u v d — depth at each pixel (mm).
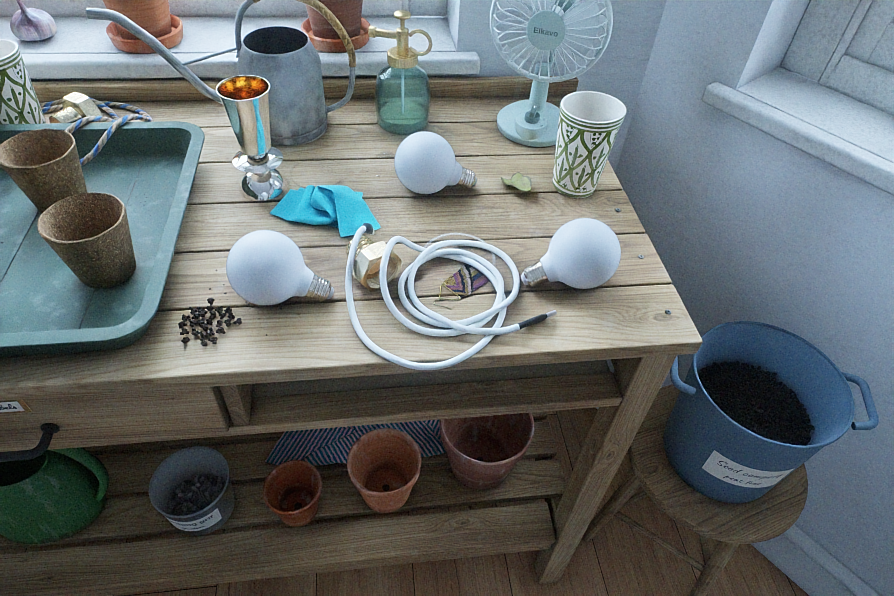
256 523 1099
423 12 1057
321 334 640
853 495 1104
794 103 914
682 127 1040
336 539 1080
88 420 656
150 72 915
